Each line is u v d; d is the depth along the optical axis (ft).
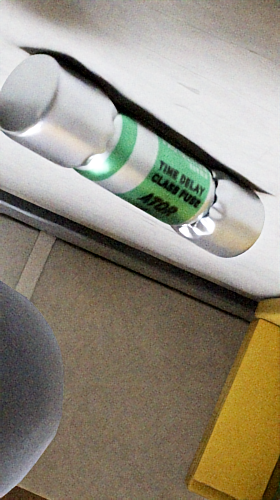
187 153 0.532
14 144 0.841
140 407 1.519
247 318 1.486
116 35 0.398
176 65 0.403
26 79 0.471
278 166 0.501
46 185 1.047
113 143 0.489
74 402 1.514
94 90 0.475
